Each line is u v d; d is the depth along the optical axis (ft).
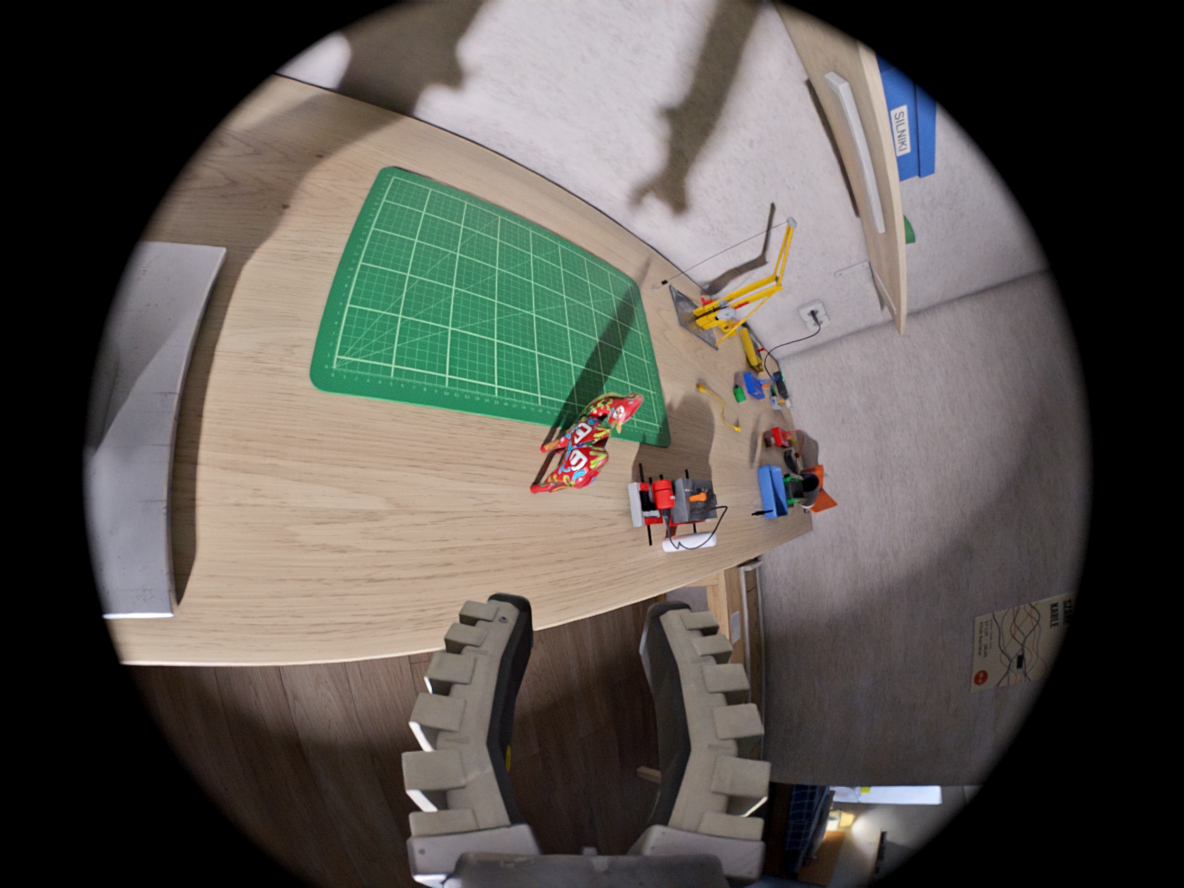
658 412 1.685
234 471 0.516
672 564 1.519
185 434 0.428
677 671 0.267
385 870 1.575
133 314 0.291
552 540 1.110
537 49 0.793
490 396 1.054
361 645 0.645
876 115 0.581
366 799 1.877
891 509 3.134
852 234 1.920
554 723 3.573
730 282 2.723
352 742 2.060
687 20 0.640
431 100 0.950
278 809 1.272
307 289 0.683
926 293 2.430
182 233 0.377
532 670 3.605
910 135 0.641
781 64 0.772
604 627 4.488
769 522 2.534
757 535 2.299
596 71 0.939
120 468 0.279
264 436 0.581
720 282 2.728
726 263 2.475
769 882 6.045
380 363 0.820
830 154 1.258
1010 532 1.944
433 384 0.925
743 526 2.145
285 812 1.300
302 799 1.473
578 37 0.748
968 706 1.875
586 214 1.746
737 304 2.107
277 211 0.593
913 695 2.469
